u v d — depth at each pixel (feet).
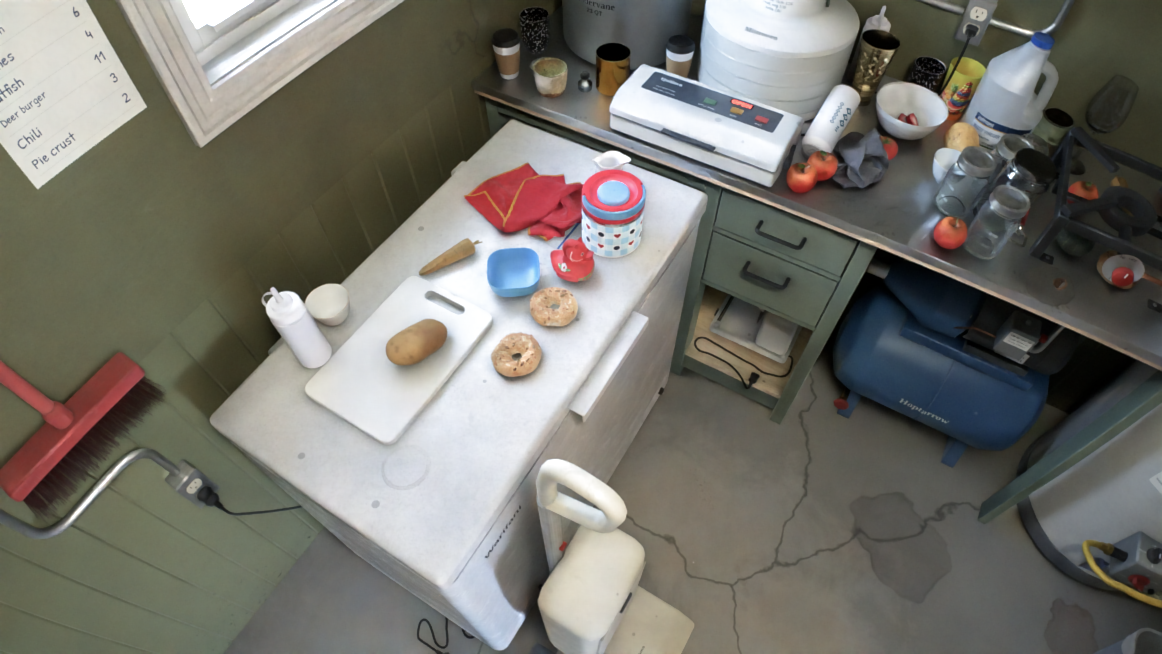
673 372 6.854
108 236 2.959
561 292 3.893
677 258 4.530
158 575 4.190
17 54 2.243
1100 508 4.824
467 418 3.510
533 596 5.221
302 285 4.355
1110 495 4.701
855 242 4.317
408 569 3.259
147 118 2.888
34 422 2.958
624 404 5.113
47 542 3.267
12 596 3.147
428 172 5.060
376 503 3.236
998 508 5.572
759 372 6.345
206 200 3.391
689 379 6.824
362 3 3.693
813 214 4.213
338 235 4.461
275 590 5.585
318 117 3.845
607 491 2.480
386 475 3.323
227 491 4.519
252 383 3.643
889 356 5.665
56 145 2.550
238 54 3.255
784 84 4.362
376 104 4.234
